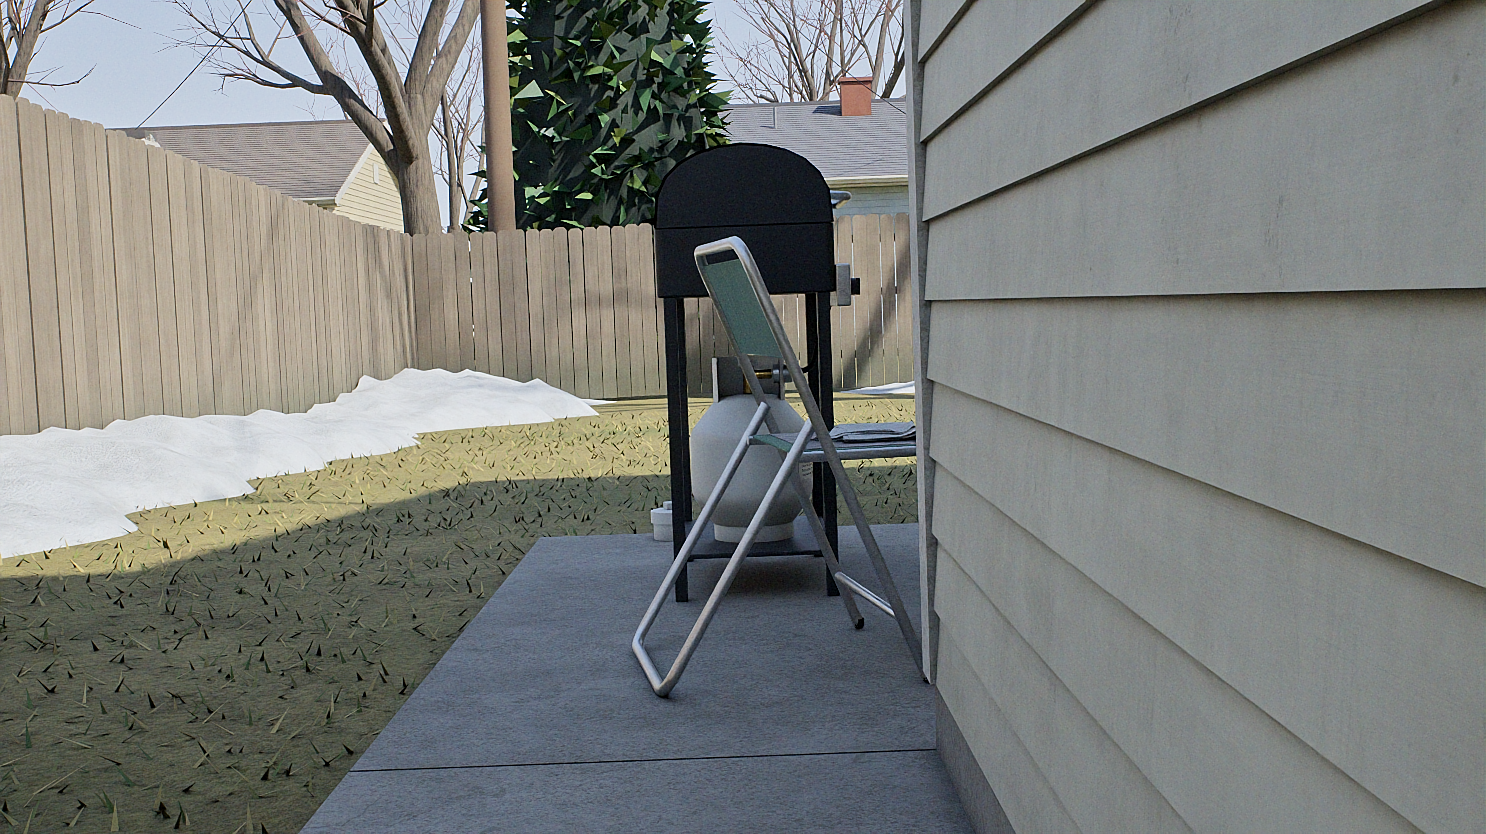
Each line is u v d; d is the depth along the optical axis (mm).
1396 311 691
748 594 3764
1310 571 803
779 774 2319
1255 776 897
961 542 2028
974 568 1915
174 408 9208
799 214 3633
